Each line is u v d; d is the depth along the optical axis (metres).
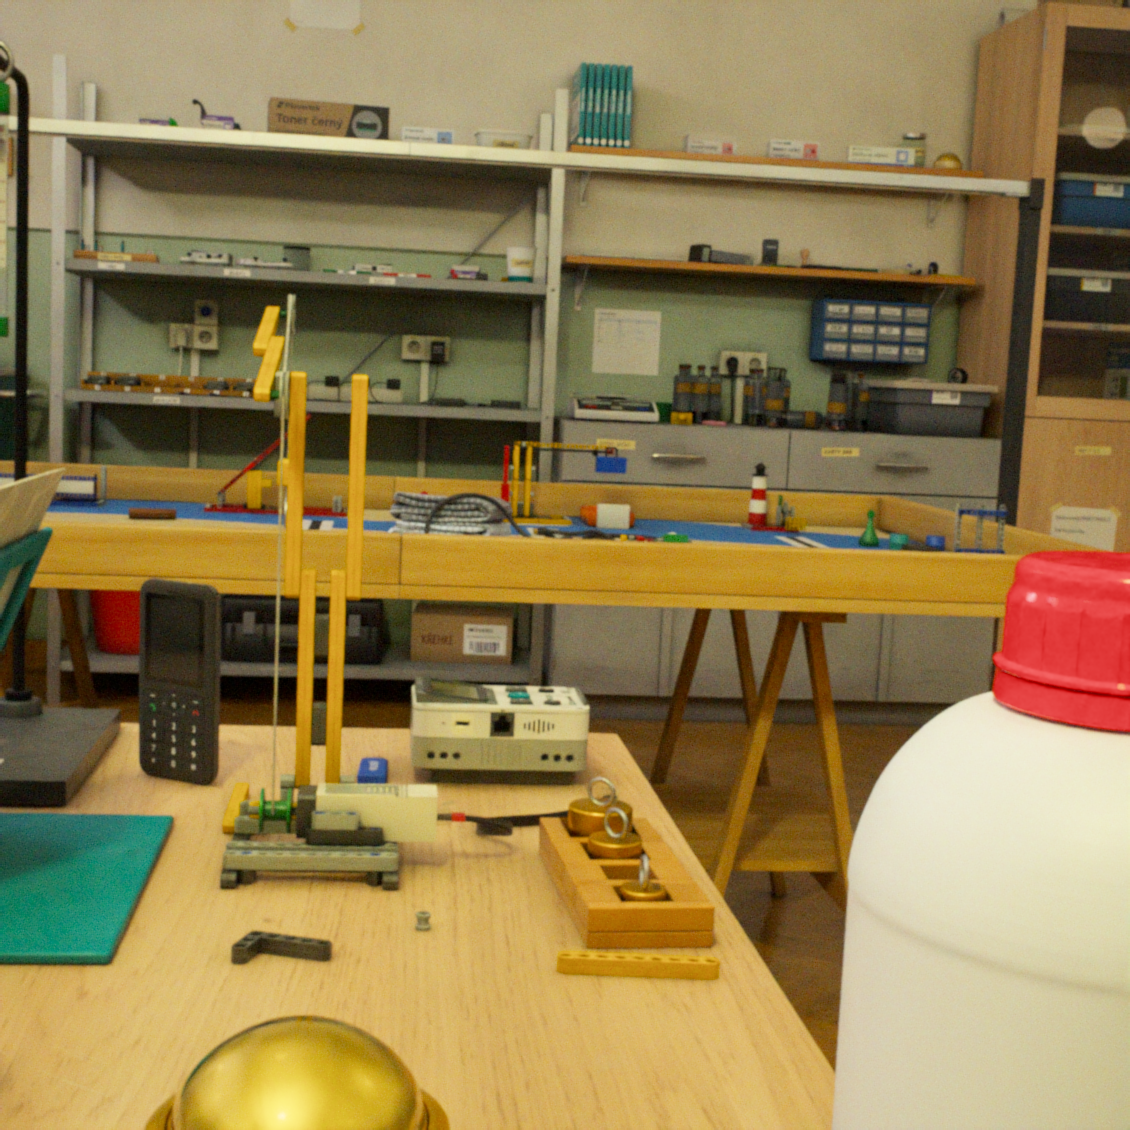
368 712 4.661
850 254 5.173
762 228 5.131
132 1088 0.582
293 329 0.995
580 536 2.887
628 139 4.838
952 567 2.209
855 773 4.200
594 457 4.584
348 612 4.715
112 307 4.936
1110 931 0.230
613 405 4.663
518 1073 0.610
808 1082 0.614
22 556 0.807
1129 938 0.229
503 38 4.971
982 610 2.221
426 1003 0.673
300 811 0.837
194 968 0.700
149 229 4.920
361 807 0.840
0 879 0.787
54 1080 0.586
